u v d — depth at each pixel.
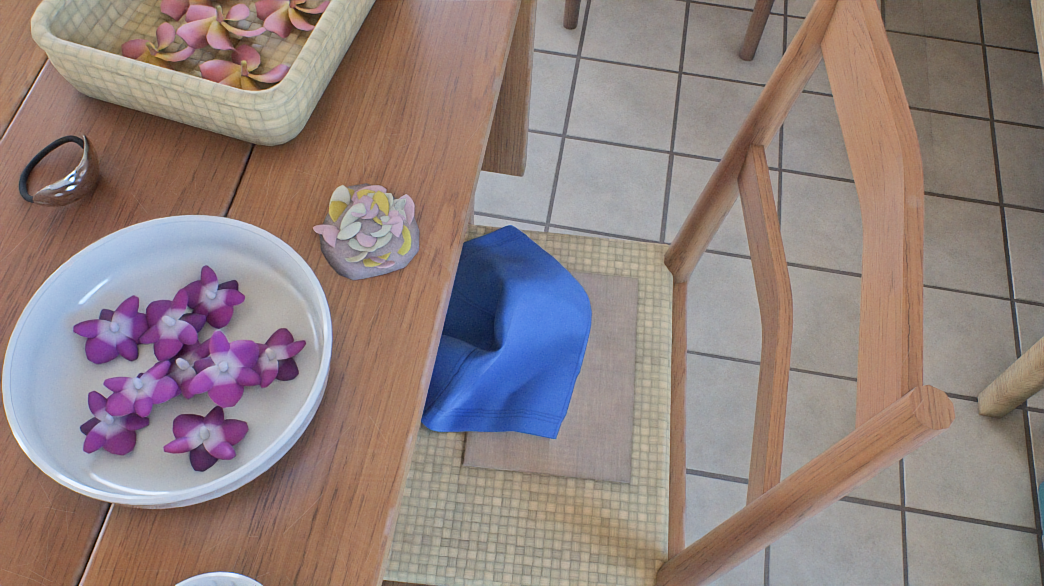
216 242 0.658
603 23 1.860
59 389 0.611
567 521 0.896
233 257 0.663
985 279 1.592
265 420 0.611
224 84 0.740
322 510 0.592
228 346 0.613
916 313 0.526
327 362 0.590
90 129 0.737
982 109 1.787
